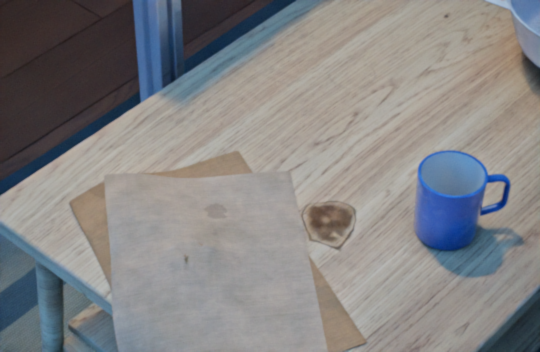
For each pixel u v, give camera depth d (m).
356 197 1.635
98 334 1.804
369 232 1.589
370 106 1.767
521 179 1.660
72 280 1.545
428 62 1.840
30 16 2.654
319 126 1.736
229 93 1.788
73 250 1.566
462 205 1.508
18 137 2.376
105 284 1.525
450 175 1.581
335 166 1.678
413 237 1.583
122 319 1.488
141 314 1.485
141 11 1.816
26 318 2.049
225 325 1.473
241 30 2.617
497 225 1.599
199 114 1.754
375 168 1.675
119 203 1.589
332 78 1.812
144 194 1.602
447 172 1.578
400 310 1.496
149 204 1.587
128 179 1.625
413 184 1.653
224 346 1.451
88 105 2.444
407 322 1.483
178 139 1.716
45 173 1.667
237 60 1.842
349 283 1.527
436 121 1.744
